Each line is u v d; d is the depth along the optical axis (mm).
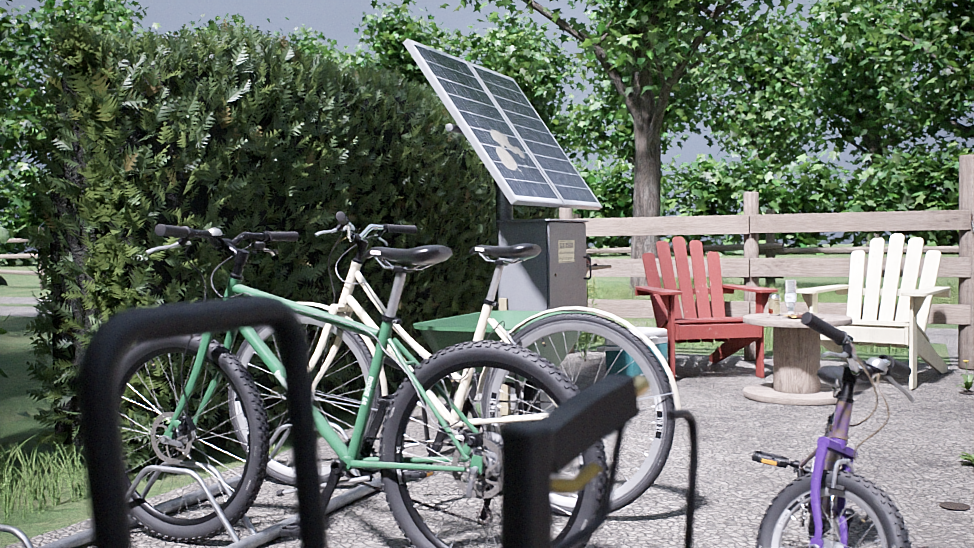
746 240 7005
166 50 4010
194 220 3964
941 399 5302
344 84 5253
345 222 3351
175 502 3293
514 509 846
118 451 626
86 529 3131
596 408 916
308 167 4738
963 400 5275
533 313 4662
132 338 646
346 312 3625
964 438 4309
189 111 3977
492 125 4981
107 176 3720
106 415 621
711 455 4037
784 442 4274
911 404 5162
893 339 5666
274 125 4499
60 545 2850
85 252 3830
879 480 3592
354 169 5298
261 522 3170
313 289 4651
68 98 3805
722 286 6743
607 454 4089
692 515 1143
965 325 6408
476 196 6523
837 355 2214
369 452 2761
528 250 3224
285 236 3118
